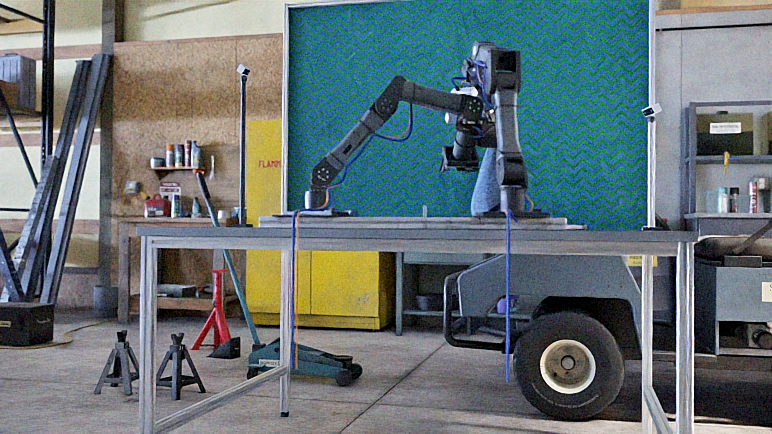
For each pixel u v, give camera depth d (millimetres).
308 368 3950
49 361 4500
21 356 4662
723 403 3545
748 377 4179
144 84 6929
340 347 5122
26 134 7408
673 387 3899
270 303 6040
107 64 6959
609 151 2958
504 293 3261
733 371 4354
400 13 3174
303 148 3271
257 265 6072
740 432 3036
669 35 5820
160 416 3222
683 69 5792
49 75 6882
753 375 4237
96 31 7237
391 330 5994
